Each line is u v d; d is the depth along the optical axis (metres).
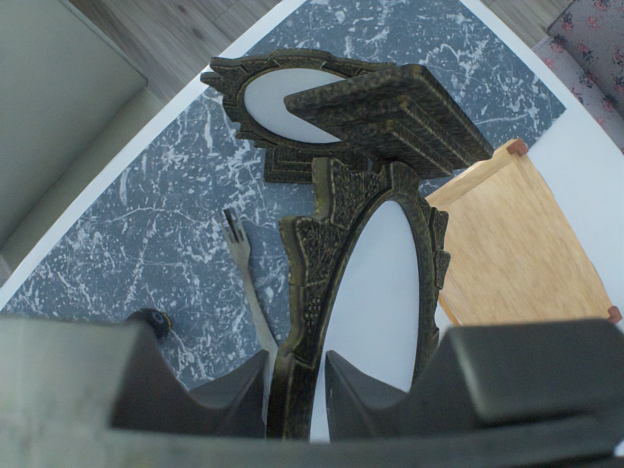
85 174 0.787
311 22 0.462
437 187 0.445
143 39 1.279
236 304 0.456
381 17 0.457
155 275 0.463
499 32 0.448
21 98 0.587
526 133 0.440
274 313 0.453
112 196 0.471
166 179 0.467
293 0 0.466
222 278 0.458
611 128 0.719
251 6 1.257
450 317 0.417
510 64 0.444
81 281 0.470
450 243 0.351
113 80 0.720
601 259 0.430
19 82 0.564
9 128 0.608
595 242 0.432
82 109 0.711
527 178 0.348
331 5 0.461
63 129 0.709
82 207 0.475
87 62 0.644
